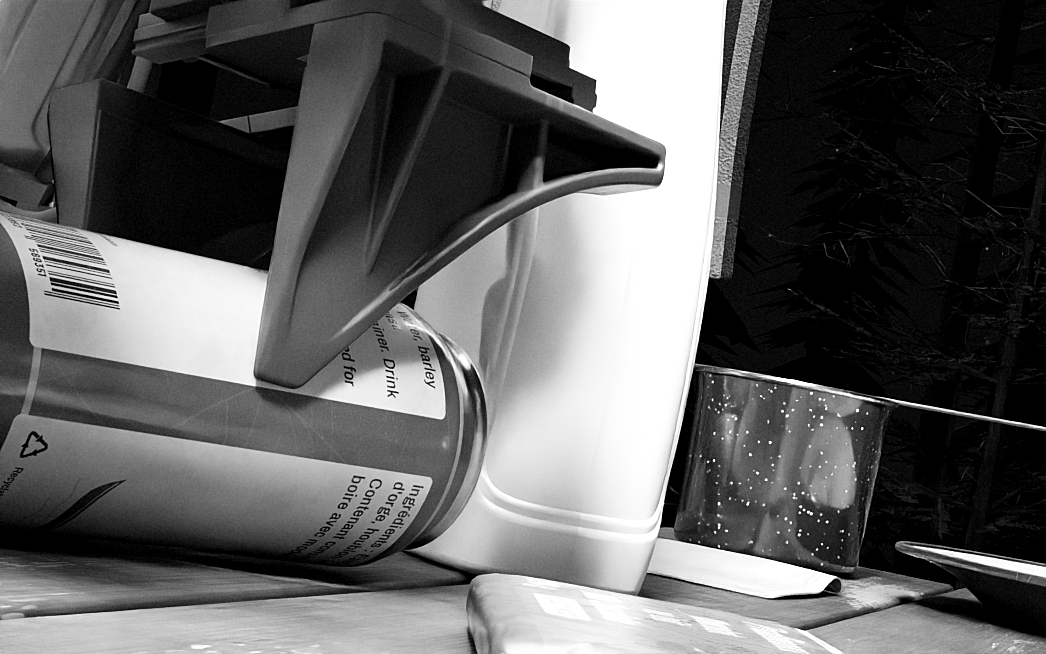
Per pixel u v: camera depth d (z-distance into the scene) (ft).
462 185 1.859
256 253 2.033
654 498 2.222
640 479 2.205
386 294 1.796
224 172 2.018
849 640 2.256
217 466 1.720
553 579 2.184
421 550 2.254
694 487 3.524
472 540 2.176
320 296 1.756
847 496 3.481
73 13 3.059
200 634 1.363
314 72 1.756
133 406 1.656
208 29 1.864
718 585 2.705
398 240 1.811
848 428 3.469
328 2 1.763
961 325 19.285
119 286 1.670
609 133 1.897
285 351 1.733
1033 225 9.849
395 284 1.804
